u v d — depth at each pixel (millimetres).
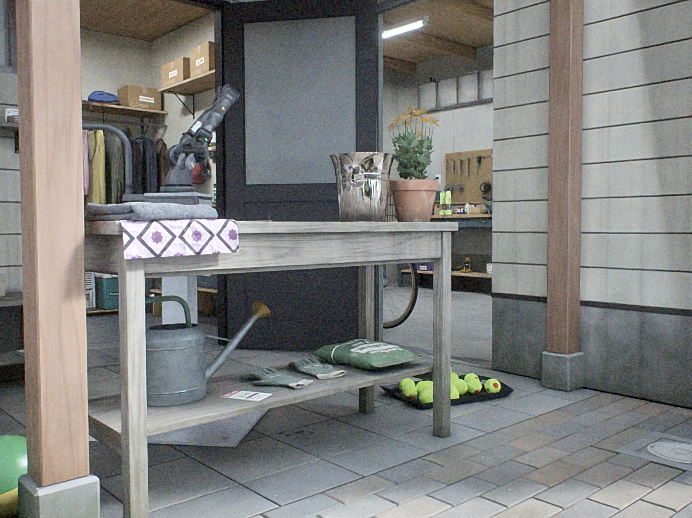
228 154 3822
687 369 2588
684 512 1652
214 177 5300
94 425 1676
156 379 1764
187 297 2413
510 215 3180
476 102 7273
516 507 1687
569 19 2800
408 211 2210
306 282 3773
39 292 1401
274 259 1758
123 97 5743
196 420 1659
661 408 2594
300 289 3782
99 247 1612
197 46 4924
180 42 5658
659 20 2624
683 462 2005
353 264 1973
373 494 1785
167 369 1766
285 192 3764
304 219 3759
